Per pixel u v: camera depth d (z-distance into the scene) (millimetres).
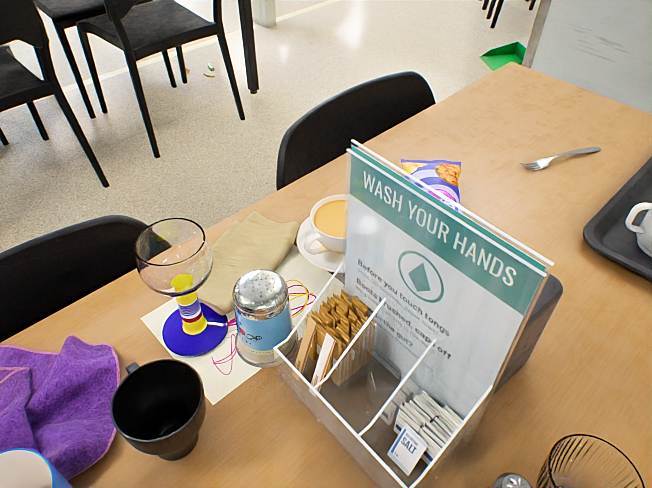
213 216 1959
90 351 655
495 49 2964
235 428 596
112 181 2108
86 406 609
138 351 669
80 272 789
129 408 545
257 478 556
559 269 781
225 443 583
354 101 1073
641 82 2201
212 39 3110
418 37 3164
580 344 684
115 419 506
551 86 1196
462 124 1075
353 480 555
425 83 1150
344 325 586
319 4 3538
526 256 385
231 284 740
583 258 798
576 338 690
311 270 774
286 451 577
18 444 558
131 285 750
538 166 966
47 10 2247
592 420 607
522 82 1210
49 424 591
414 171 872
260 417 606
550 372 653
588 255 803
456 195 851
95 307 721
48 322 702
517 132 1055
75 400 610
